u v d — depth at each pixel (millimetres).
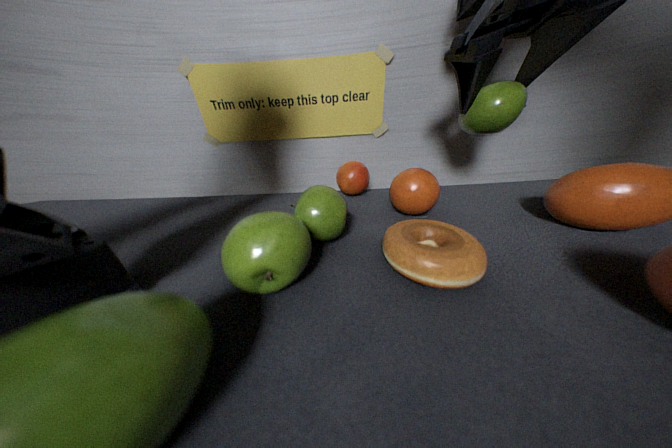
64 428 66
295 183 508
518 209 305
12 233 126
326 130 446
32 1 398
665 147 448
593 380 117
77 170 522
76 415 67
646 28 377
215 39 392
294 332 142
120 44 409
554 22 269
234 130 456
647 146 448
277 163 488
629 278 180
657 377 121
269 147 472
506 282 175
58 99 457
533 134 439
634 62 393
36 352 73
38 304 145
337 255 224
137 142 484
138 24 394
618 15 370
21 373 69
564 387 113
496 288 169
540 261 198
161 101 443
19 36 420
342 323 146
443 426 99
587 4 251
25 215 170
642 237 230
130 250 266
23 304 142
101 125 473
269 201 414
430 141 450
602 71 397
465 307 154
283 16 373
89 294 160
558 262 197
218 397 114
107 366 73
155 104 447
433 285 160
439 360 122
